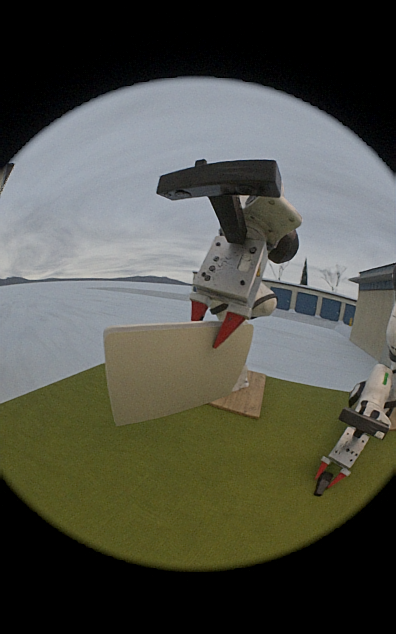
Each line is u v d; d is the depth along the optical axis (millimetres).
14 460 95
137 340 150
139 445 316
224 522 135
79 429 302
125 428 359
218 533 109
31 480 85
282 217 153
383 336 2980
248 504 173
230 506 173
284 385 649
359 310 4982
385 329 2902
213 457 308
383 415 136
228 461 296
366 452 188
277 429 396
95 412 384
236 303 195
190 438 365
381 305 3232
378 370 229
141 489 198
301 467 243
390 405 176
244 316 187
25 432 194
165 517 142
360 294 4932
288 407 497
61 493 108
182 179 116
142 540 77
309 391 591
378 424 116
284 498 168
